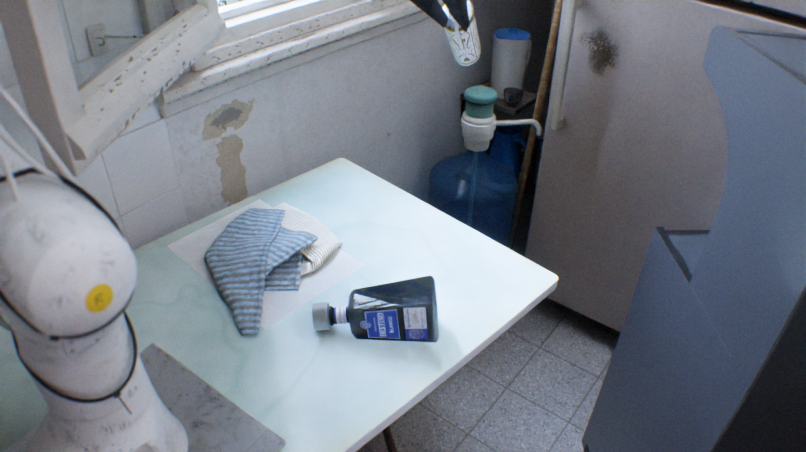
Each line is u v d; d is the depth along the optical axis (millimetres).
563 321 1925
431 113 1785
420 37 1594
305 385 773
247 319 855
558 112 1491
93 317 412
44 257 382
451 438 1556
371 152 1616
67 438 550
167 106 1030
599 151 1517
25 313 390
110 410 547
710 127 1294
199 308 892
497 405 1647
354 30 1295
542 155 1640
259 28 1138
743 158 776
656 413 1046
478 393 1683
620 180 1515
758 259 741
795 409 784
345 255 1004
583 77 1450
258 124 1251
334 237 1036
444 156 1947
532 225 1778
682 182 1402
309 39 1203
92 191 983
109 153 984
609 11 1326
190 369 790
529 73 2235
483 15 1811
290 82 1279
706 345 876
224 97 1151
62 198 429
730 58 798
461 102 1904
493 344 1843
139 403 581
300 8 1202
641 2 1267
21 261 384
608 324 1757
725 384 813
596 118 1479
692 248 1022
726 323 819
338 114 1447
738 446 833
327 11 1267
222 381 775
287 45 1168
